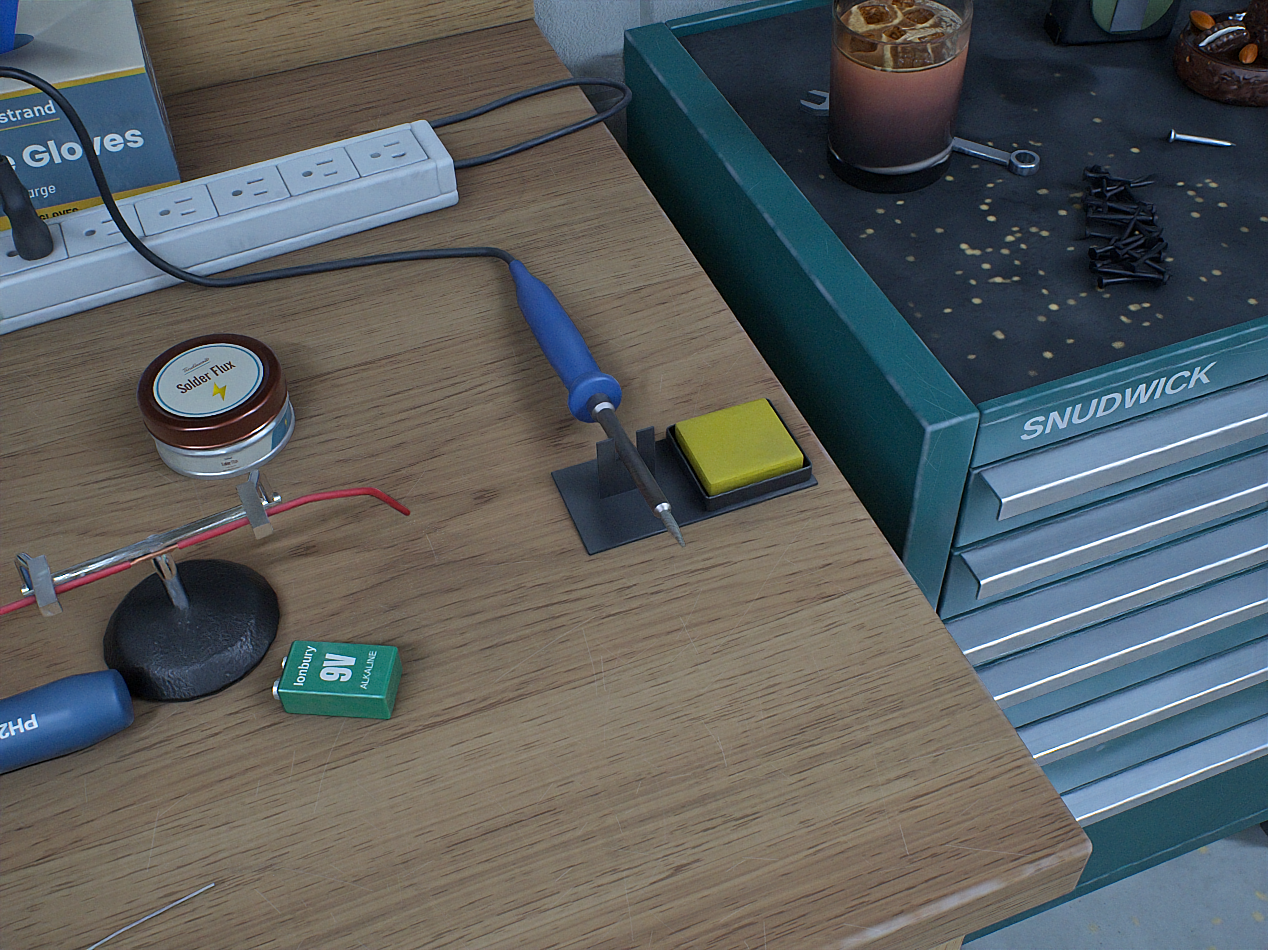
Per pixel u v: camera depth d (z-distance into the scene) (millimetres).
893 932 485
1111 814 1083
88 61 741
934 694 550
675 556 603
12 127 733
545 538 613
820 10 984
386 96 876
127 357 706
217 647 557
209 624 562
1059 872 506
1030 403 692
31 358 707
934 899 489
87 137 666
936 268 775
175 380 641
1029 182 830
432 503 629
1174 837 1257
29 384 693
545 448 652
